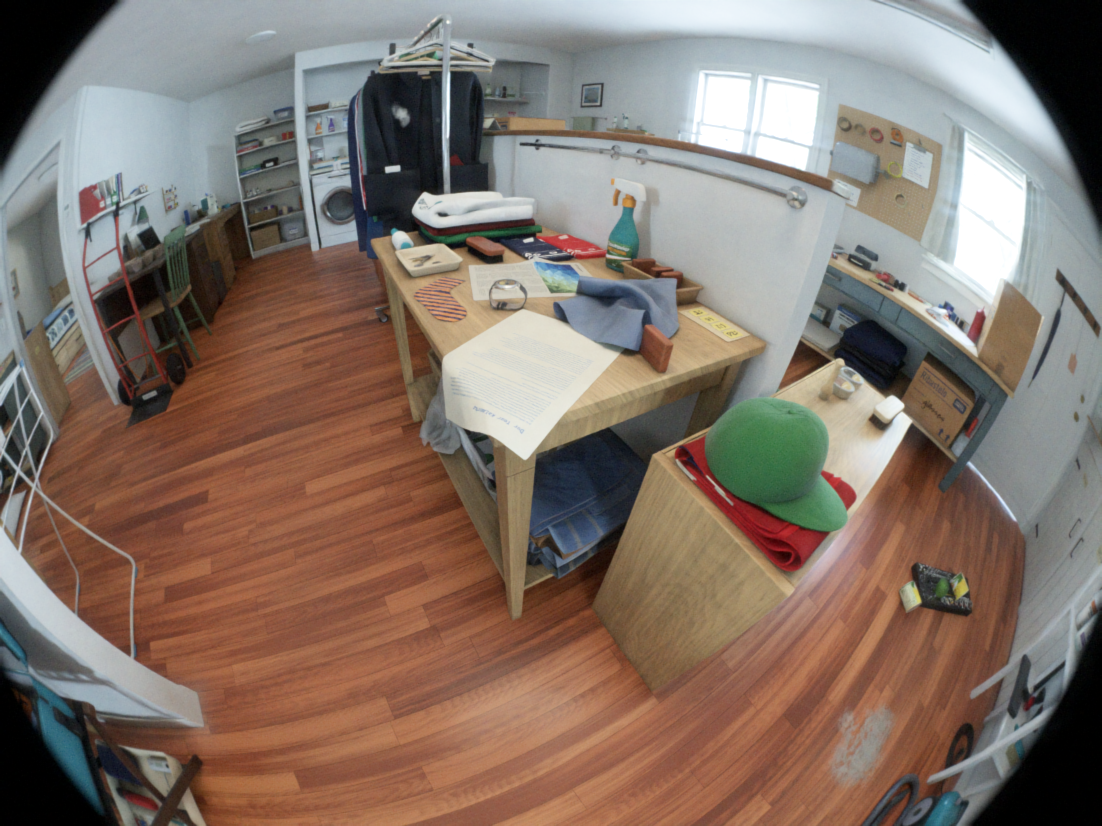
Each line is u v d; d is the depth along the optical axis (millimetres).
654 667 769
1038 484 834
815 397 747
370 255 1852
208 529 1049
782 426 441
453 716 753
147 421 1432
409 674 824
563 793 612
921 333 1293
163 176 1919
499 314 668
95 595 656
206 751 476
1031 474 916
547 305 707
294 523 1135
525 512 627
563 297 741
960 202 1006
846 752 558
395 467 1369
